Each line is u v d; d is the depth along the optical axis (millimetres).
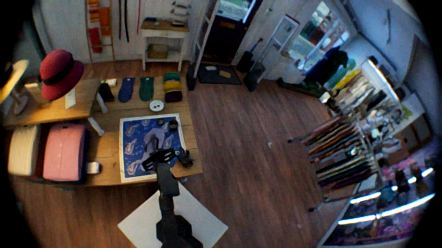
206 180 1461
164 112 864
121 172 575
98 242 651
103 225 781
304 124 2765
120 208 959
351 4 1423
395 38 865
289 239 1302
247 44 2542
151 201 634
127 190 1087
